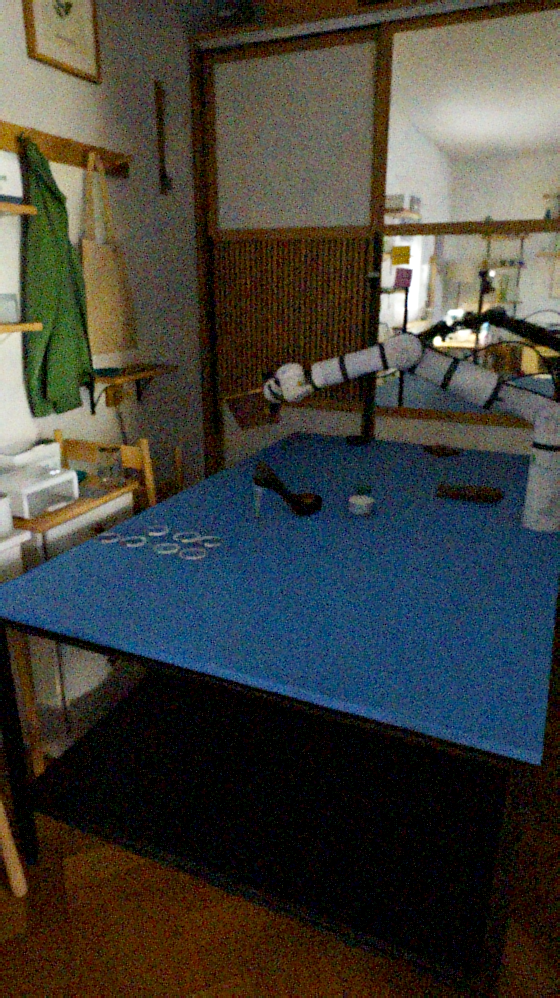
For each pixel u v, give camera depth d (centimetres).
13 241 202.0
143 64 246.8
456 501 192.1
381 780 150.7
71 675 181.1
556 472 163.9
